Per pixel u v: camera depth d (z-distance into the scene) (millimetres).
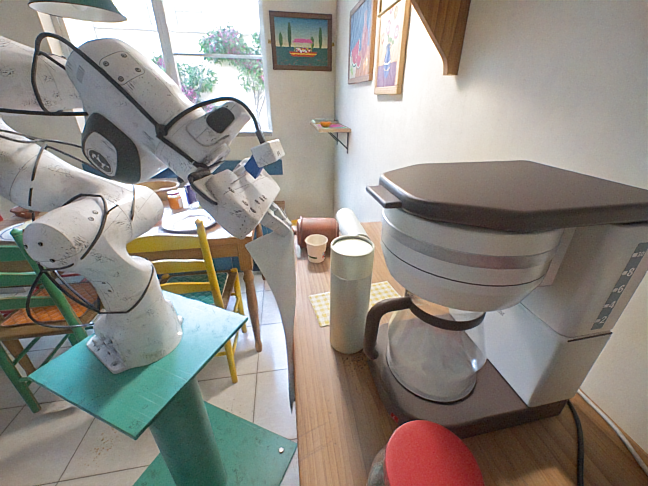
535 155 497
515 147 538
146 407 563
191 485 889
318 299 620
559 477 336
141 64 326
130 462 1104
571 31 423
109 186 566
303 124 2284
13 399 1324
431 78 816
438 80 781
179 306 833
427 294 291
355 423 388
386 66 1102
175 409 741
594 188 284
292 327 445
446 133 760
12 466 1087
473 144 656
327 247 823
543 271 268
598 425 390
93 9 1213
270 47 2020
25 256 946
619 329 386
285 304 407
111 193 556
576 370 346
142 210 586
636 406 372
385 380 402
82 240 470
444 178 312
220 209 313
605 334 323
